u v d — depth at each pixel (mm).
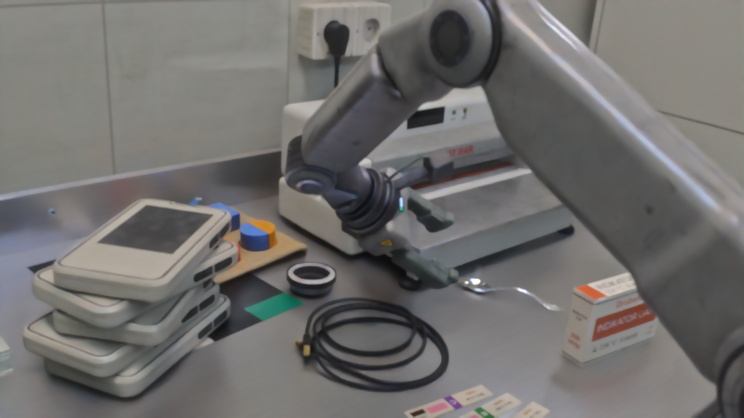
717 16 1451
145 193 1082
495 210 1052
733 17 1427
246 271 959
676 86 1547
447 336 858
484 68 488
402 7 1322
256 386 746
